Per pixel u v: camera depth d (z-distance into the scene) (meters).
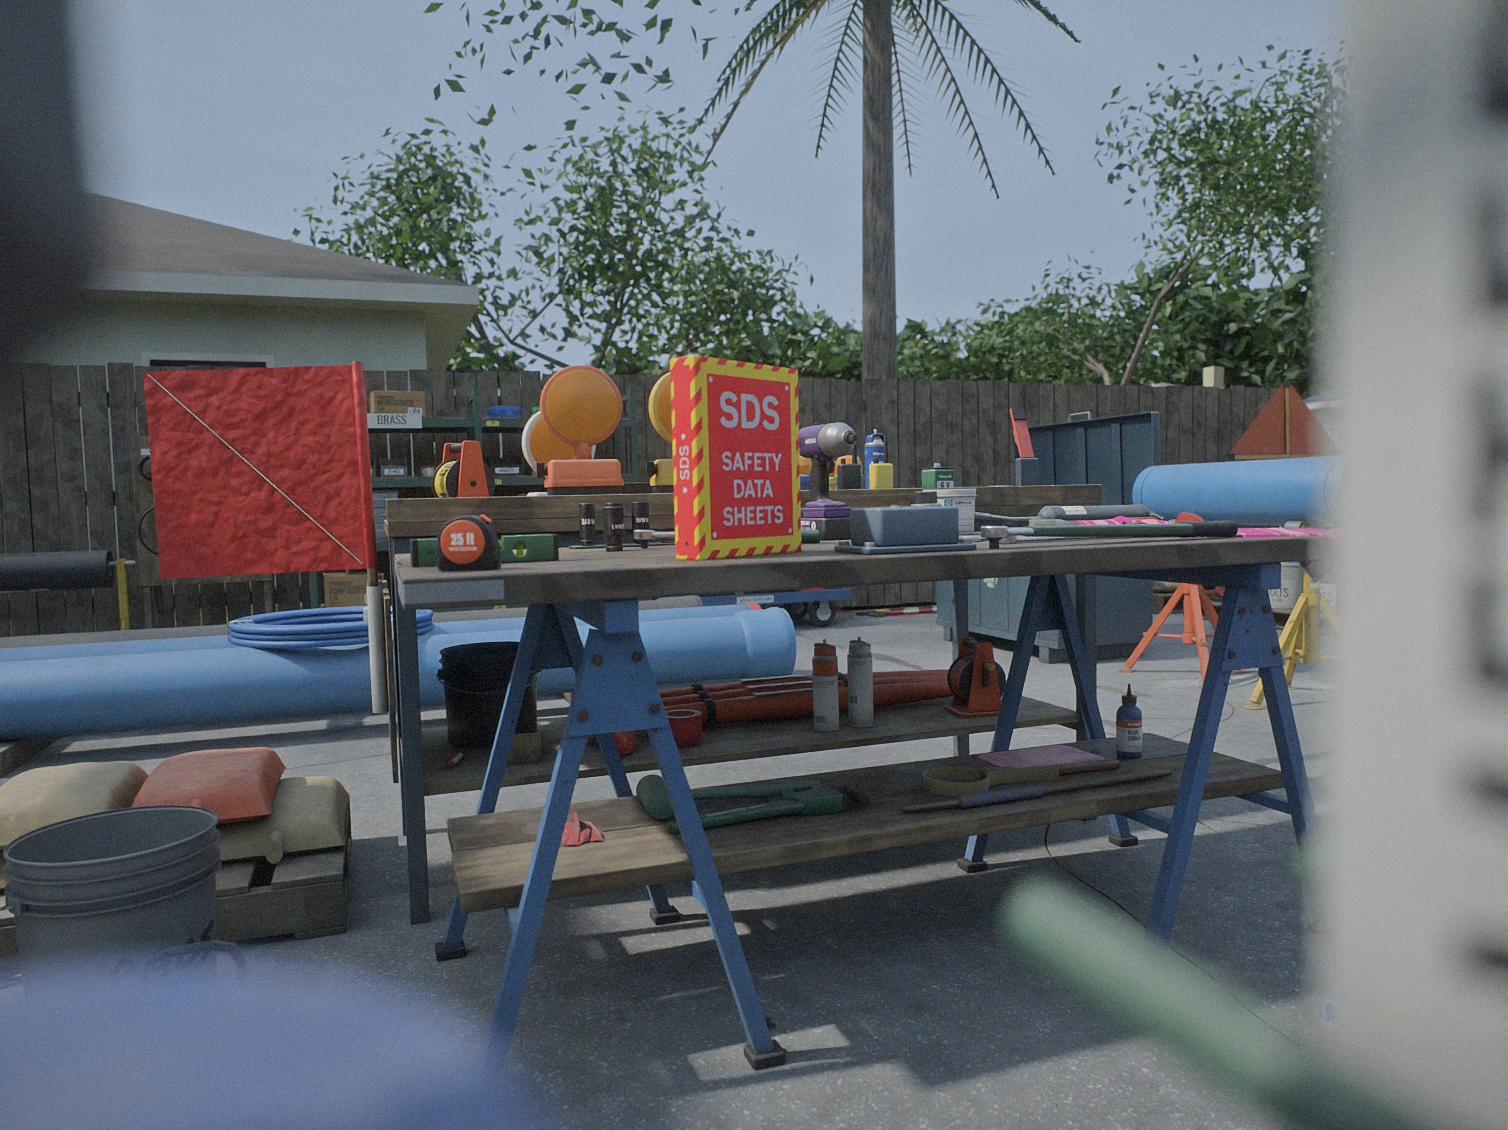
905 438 8.081
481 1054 0.102
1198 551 1.792
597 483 2.370
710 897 1.577
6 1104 0.095
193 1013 0.111
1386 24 0.117
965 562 1.634
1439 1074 0.117
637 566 1.466
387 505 2.133
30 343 0.079
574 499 2.264
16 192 0.064
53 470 6.148
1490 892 0.111
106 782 2.224
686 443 1.578
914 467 8.122
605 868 1.650
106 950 1.579
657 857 1.695
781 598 6.966
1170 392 8.936
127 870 1.585
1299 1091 0.119
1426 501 0.115
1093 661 2.774
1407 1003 0.119
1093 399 8.666
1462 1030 0.114
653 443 7.393
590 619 1.553
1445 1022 0.116
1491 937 0.111
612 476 2.382
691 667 4.478
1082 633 2.769
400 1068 0.099
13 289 0.071
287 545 2.258
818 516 2.205
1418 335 0.115
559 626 2.101
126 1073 0.100
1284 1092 0.121
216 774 2.251
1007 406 8.383
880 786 2.081
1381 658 0.121
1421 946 0.118
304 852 2.274
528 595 1.403
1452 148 0.111
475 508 2.194
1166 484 4.824
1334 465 0.132
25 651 4.097
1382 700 0.122
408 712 2.178
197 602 6.448
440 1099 0.094
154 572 5.954
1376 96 0.119
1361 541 0.124
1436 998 0.117
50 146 0.072
